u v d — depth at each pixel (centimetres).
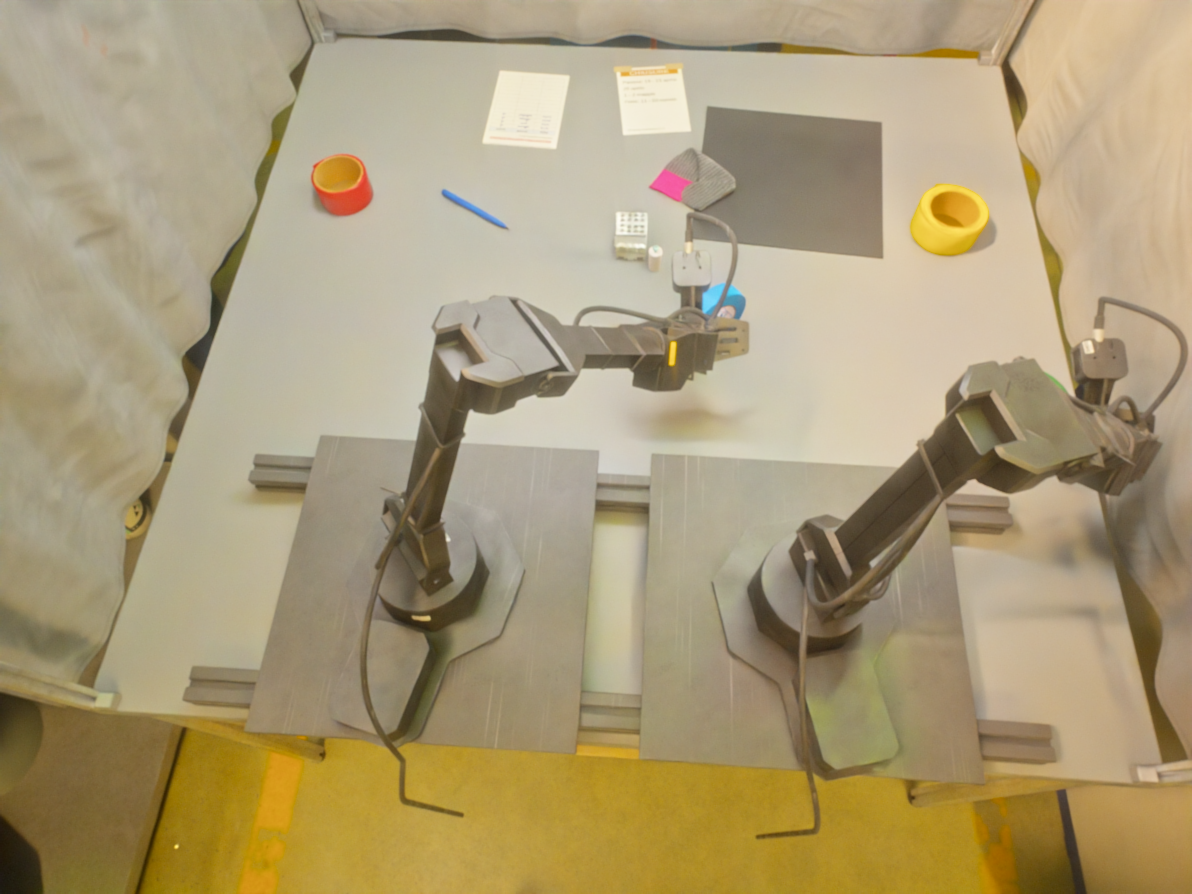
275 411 117.6
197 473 113.2
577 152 140.6
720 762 90.9
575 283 127.6
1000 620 102.5
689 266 99.6
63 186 94.4
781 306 125.1
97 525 102.7
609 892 157.4
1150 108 106.8
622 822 162.9
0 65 83.2
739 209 133.8
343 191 130.3
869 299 125.5
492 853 160.7
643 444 114.4
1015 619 102.5
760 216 133.0
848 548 80.9
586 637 102.1
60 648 96.1
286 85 144.2
